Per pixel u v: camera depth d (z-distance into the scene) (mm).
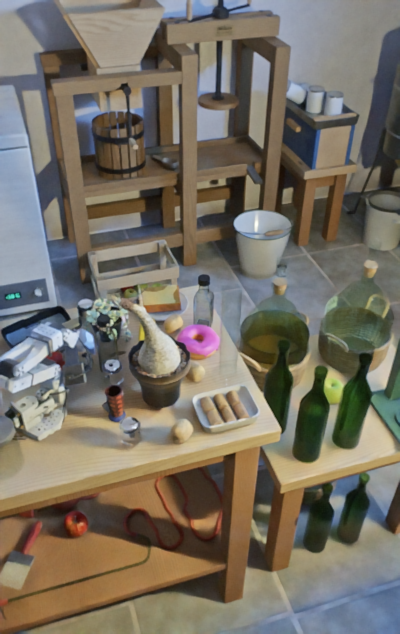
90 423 1295
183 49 2554
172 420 1302
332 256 3221
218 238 3110
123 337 1511
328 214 3245
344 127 2903
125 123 2910
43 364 1233
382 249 3254
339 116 2885
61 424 1289
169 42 2594
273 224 3087
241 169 2962
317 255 3228
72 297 2938
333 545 1934
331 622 1748
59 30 2714
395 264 3165
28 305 2779
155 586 1605
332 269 3127
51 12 2660
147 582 1608
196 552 1674
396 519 1926
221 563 1650
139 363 1255
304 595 1808
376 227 3181
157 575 1623
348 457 1577
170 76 2518
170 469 1327
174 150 3133
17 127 2334
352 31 3129
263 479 2128
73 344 1261
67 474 1193
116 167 2821
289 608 1780
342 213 3575
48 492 1180
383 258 3208
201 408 1323
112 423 1295
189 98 2600
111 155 2796
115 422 1297
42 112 2910
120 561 1653
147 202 3312
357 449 1597
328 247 3290
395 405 1699
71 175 2653
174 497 1811
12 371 1124
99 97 2587
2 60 2718
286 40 3054
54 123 2889
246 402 1336
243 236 2896
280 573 1861
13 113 2446
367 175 3724
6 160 2341
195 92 2592
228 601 1780
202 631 1727
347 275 3086
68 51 2735
